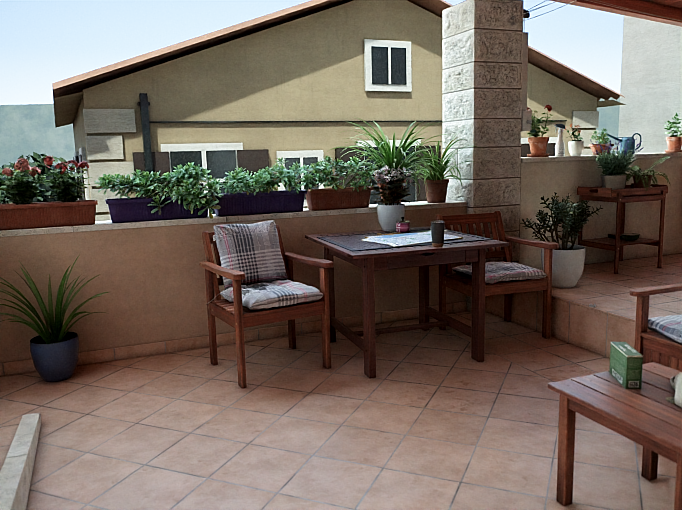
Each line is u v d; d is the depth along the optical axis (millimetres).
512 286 4055
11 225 3709
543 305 4196
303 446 2739
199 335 4196
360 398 3260
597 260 5373
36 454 2733
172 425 2993
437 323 4088
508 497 2293
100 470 2576
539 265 5140
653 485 2347
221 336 4246
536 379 3461
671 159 5541
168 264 4053
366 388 3397
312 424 2961
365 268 3465
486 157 4788
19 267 3723
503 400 3183
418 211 4705
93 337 3939
